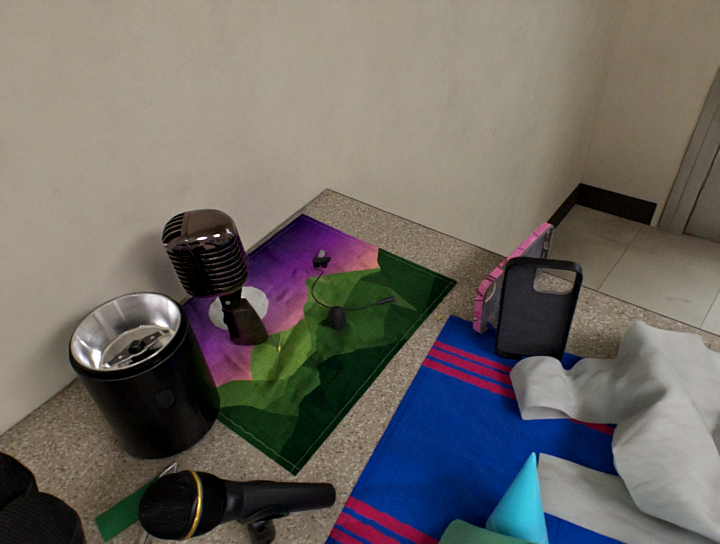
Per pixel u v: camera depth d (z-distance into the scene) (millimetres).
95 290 727
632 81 2089
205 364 656
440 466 629
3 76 569
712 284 2100
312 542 583
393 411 682
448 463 631
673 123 2090
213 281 673
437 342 751
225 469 645
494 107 1472
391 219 945
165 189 752
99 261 716
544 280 821
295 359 746
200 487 494
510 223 1917
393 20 1008
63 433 695
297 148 926
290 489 563
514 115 1595
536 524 524
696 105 2020
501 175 1689
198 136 763
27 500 438
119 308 637
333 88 944
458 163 1427
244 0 748
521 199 1913
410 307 798
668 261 2195
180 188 771
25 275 653
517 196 1870
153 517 477
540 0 1448
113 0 622
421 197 1337
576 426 654
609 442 639
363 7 934
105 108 653
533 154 1838
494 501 599
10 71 571
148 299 637
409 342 755
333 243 909
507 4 1320
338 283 842
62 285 691
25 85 585
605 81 2139
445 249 883
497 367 717
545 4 1480
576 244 2296
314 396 703
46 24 581
